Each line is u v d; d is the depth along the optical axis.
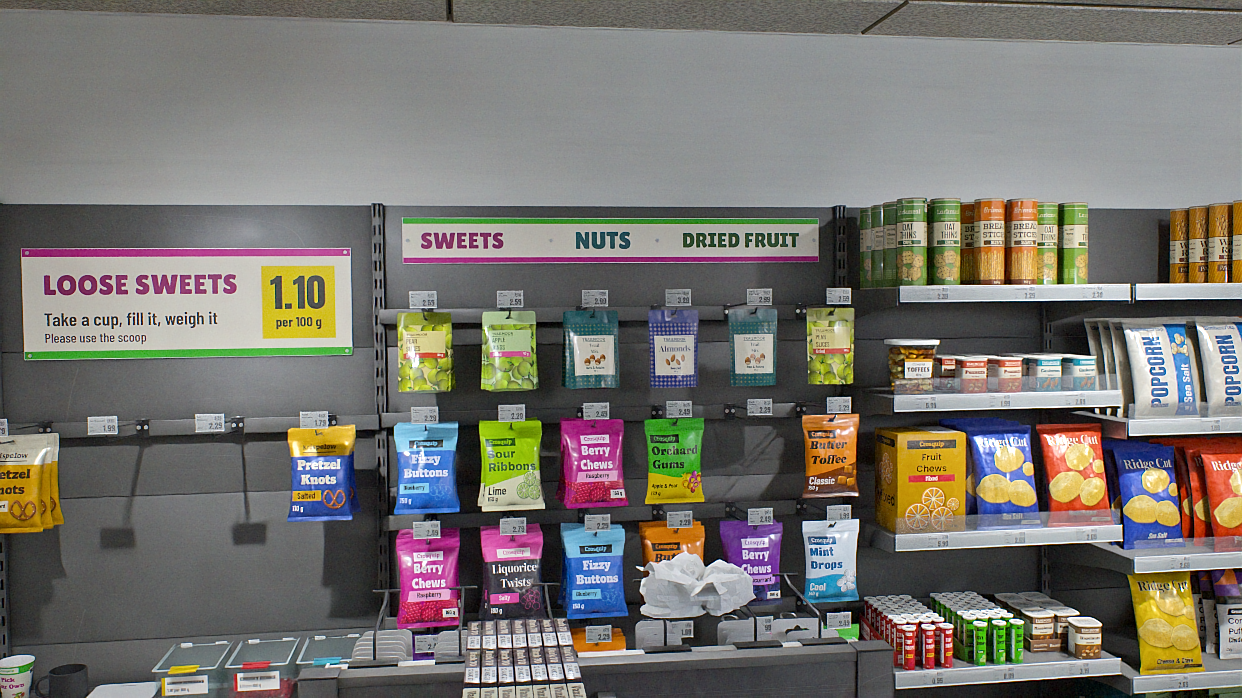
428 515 2.917
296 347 2.884
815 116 3.131
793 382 3.103
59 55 2.818
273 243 2.871
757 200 3.115
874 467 3.149
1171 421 2.841
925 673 2.773
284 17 2.882
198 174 2.881
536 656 0.903
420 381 2.592
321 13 2.852
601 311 2.720
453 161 2.980
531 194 3.016
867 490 3.149
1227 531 2.867
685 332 2.745
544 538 3.011
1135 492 2.920
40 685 2.825
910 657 2.787
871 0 2.780
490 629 0.979
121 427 2.793
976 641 2.821
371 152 2.946
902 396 2.744
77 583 2.829
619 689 1.113
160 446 2.848
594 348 2.685
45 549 2.814
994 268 2.753
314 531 2.916
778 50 3.107
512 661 0.891
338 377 2.910
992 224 2.748
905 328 3.148
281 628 2.912
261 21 2.890
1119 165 3.281
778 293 3.086
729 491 3.086
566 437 2.706
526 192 3.014
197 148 2.878
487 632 0.970
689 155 3.080
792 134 3.123
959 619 2.907
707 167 3.089
